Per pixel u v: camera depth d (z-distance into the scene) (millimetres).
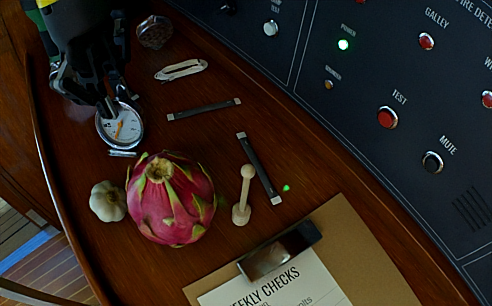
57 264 1040
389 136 279
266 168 365
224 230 316
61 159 345
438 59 185
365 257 303
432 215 270
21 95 600
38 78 437
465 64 164
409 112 242
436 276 279
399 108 250
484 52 142
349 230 321
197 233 246
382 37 223
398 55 219
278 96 398
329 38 277
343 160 347
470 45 151
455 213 238
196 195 227
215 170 357
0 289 395
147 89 427
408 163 273
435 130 224
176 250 298
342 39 262
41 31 349
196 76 450
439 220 263
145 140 374
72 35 206
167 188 210
